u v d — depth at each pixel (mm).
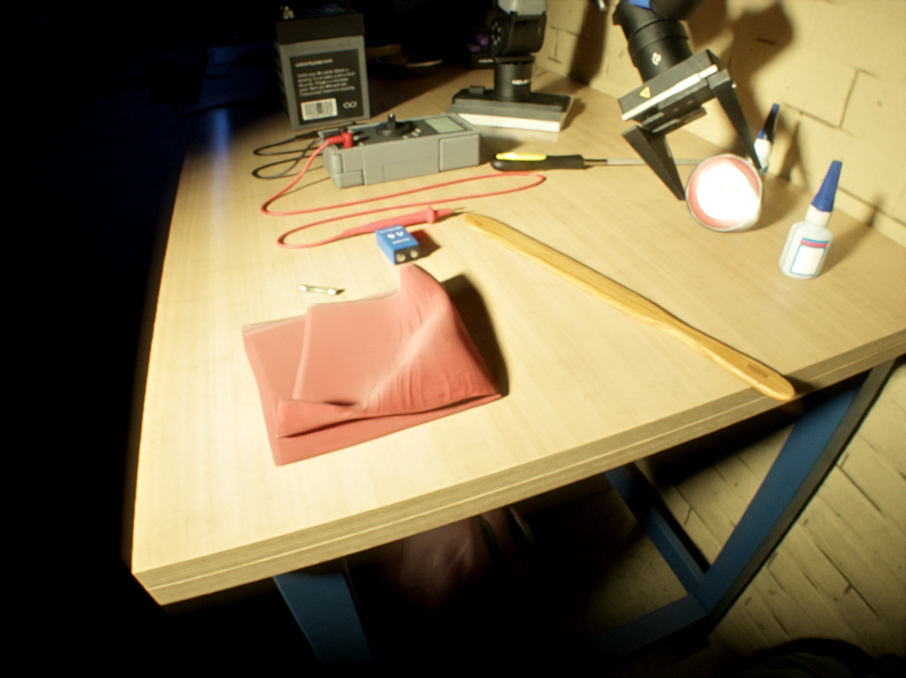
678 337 397
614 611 1077
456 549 736
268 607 1083
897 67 480
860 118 541
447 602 731
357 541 302
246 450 319
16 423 1476
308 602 390
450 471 308
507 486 322
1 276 2184
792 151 645
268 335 397
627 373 371
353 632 445
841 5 516
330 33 738
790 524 789
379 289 454
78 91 4663
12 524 1200
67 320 1897
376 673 519
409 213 567
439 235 528
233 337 405
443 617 744
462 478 304
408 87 1014
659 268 480
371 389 346
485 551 751
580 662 835
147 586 263
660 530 1021
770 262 491
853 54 523
